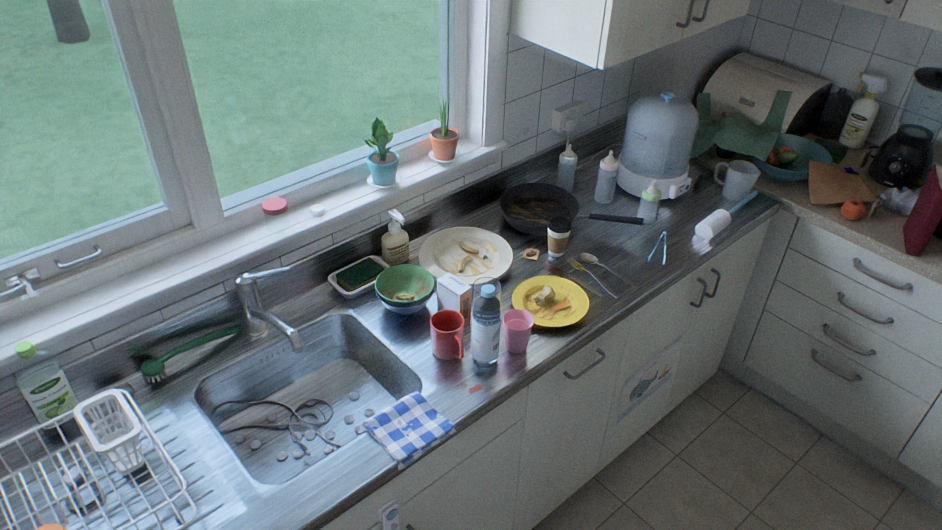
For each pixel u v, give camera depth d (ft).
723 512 7.795
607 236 6.789
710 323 7.841
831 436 8.598
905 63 7.818
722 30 8.774
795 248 7.681
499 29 6.113
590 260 6.476
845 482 8.139
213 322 5.542
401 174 6.338
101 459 4.680
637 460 8.309
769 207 7.246
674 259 6.529
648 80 8.192
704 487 8.041
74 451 4.735
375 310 5.882
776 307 8.184
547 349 5.573
